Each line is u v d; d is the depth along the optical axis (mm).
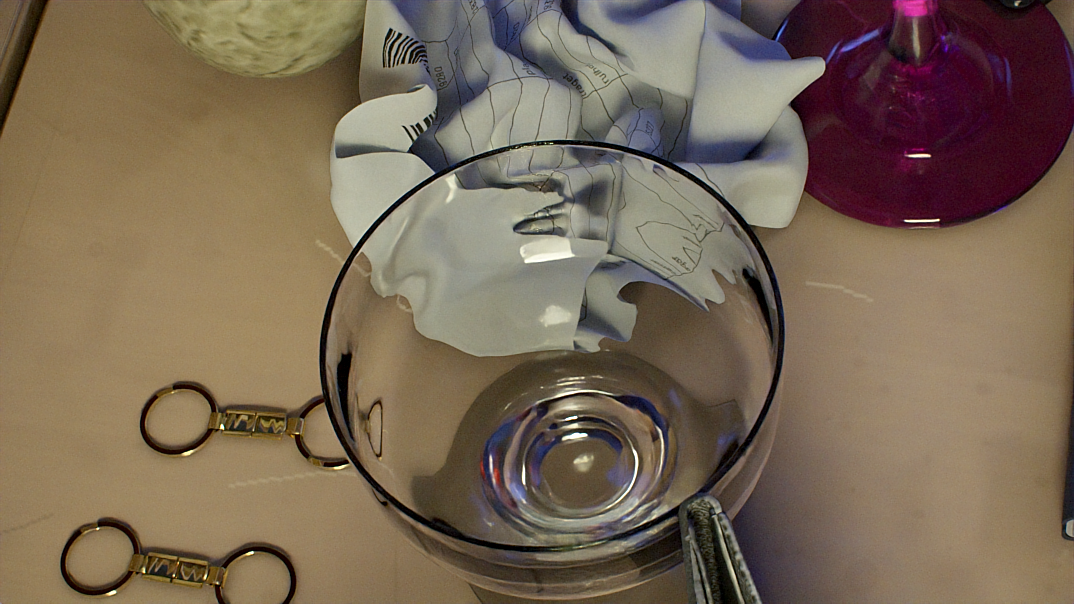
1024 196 624
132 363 627
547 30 637
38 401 625
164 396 622
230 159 652
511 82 623
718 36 626
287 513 604
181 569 598
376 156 605
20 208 652
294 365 623
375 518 602
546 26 637
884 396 603
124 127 660
